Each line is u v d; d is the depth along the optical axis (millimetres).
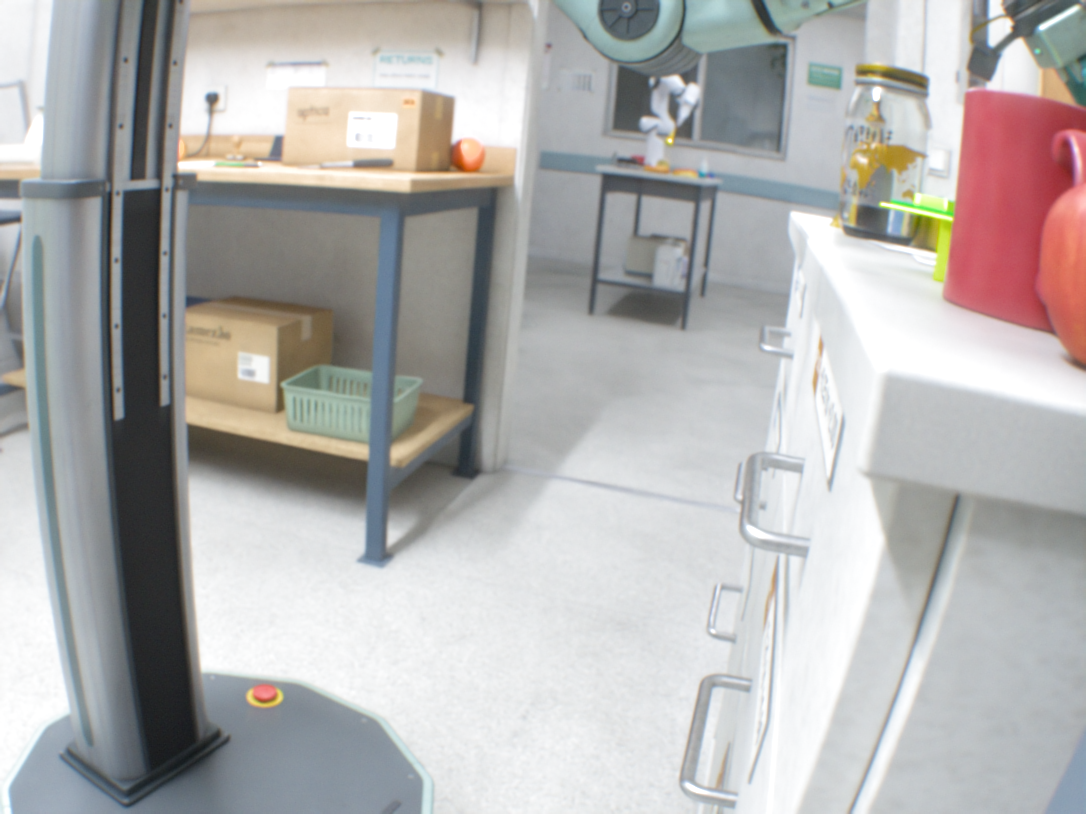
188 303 2696
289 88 2050
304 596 1884
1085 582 199
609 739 1489
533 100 2379
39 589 1756
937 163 2018
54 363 730
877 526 238
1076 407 183
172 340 817
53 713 1368
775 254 7099
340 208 1850
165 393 821
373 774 983
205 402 2396
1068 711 209
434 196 1992
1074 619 203
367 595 1917
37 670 1478
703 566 2179
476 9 2279
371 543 2054
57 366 729
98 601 807
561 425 3188
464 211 2492
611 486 2653
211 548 2049
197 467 2521
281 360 2319
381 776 981
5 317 2979
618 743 1479
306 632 1746
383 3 2381
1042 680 210
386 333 1892
